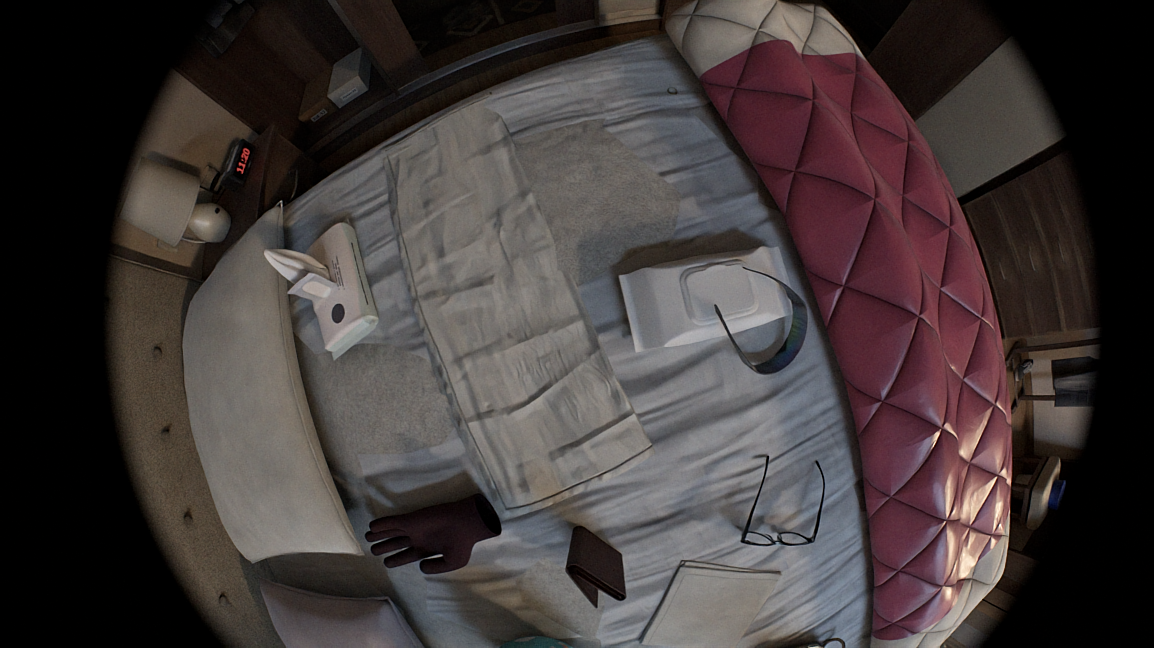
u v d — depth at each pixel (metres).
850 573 0.380
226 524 0.267
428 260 0.455
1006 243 0.816
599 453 0.418
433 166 0.480
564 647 0.323
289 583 0.362
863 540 0.389
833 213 0.375
